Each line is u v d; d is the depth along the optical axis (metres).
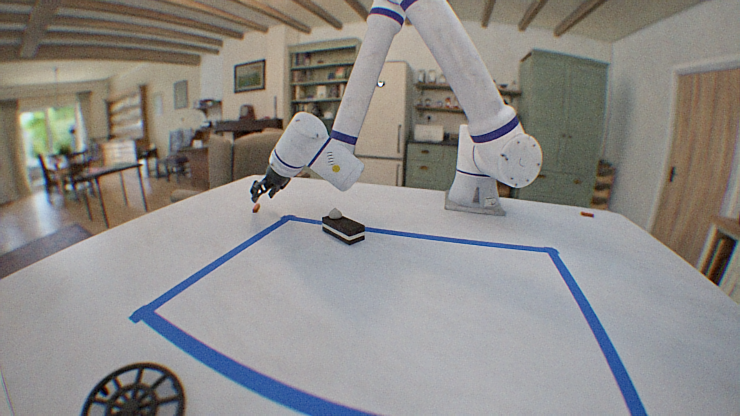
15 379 0.135
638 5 1.362
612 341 0.306
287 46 3.507
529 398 0.251
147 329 0.326
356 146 3.293
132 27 2.156
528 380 0.278
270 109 3.775
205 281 0.480
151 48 3.244
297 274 0.536
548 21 2.455
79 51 2.111
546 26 2.621
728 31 0.659
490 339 0.362
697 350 0.218
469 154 0.875
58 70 3.257
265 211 0.884
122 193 4.031
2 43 1.020
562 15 2.180
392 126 3.090
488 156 0.730
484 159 0.757
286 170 0.720
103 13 1.638
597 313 0.378
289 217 0.838
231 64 3.748
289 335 0.372
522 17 2.547
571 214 0.911
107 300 0.362
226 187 1.177
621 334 0.315
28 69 2.457
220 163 1.637
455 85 0.674
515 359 0.317
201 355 0.306
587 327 0.351
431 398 0.272
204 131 4.634
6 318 0.211
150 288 0.427
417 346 0.359
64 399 0.158
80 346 0.245
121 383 0.220
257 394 0.265
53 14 1.026
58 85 4.106
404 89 2.919
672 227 1.530
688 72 1.195
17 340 0.189
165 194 3.998
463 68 0.627
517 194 2.987
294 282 0.508
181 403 0.211
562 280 0.496
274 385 0.282
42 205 3.147
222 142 1.587
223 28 3.114
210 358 0.305
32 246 1.761
